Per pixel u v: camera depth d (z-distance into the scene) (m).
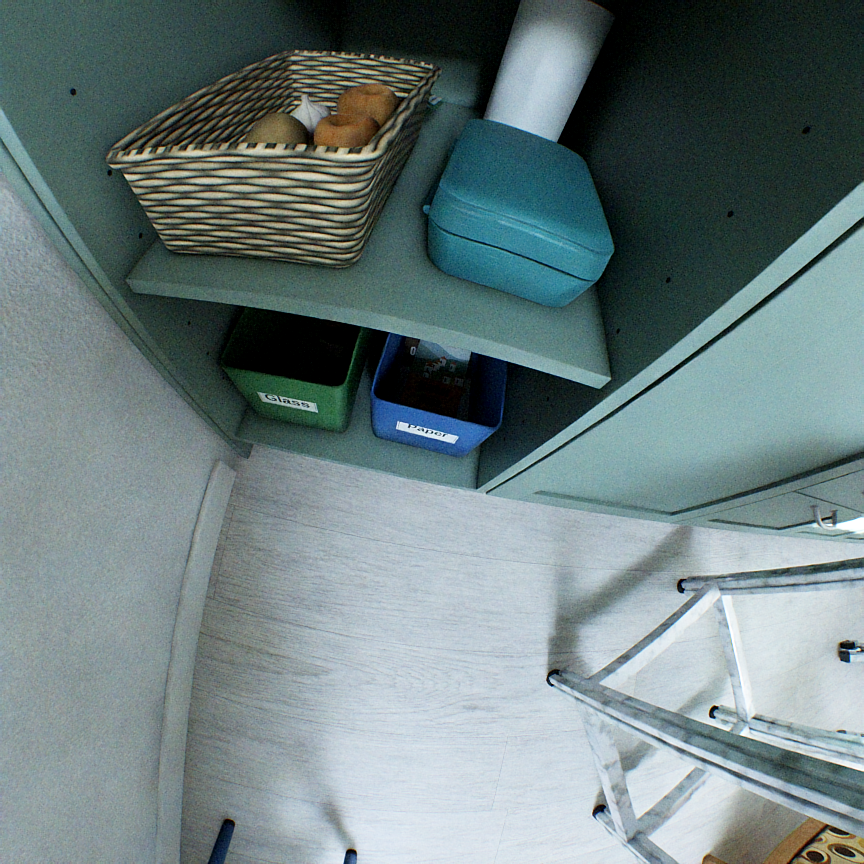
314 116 0.281
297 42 0.257
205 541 0.515
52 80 0.067
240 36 0.176
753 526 0.605
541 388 0.386
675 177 0.173
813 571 0.365
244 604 0.539
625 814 0.360
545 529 0.702
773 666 0.653
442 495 0.690
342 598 0.582
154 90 0.137
